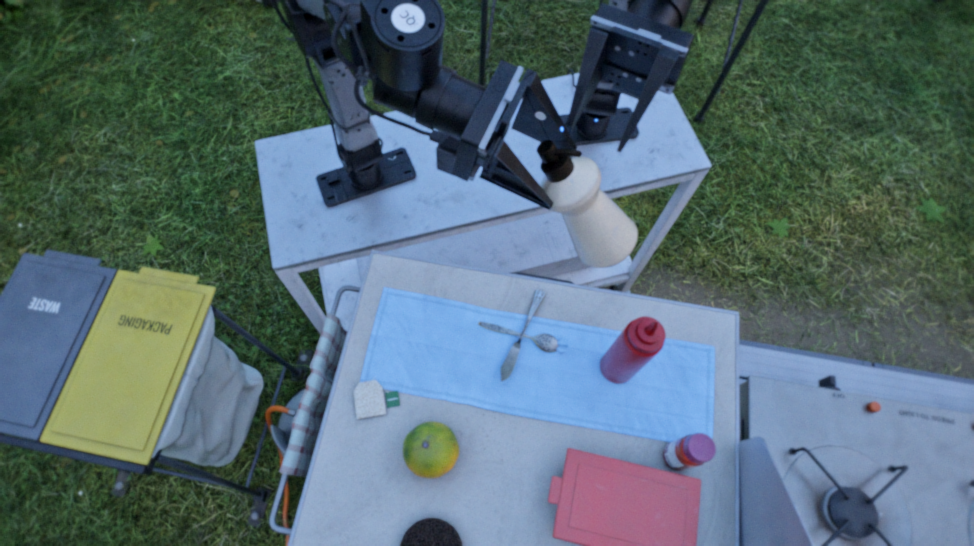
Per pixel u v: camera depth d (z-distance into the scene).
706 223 1.929
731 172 2.005
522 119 0.587
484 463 0.846
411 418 0.873
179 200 1.961
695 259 1.856
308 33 0.746
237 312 1.777
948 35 2.294
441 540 0.788
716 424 0.870
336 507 0.821
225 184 1.988
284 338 1.727
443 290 0.959
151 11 2.321
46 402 1.020
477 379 0.896
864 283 1.840
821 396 0.910
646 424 0.869
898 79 2.195
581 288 0.962
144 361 1.047
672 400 0.884
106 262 1.864
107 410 1.010
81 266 1.130
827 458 0.870
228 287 1.799
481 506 0.822
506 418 0.873
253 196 1.968
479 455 0.851
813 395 0.910
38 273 1.119
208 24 2.298
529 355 0.912
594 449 0.855
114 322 1.078
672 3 0.577
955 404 0.982
